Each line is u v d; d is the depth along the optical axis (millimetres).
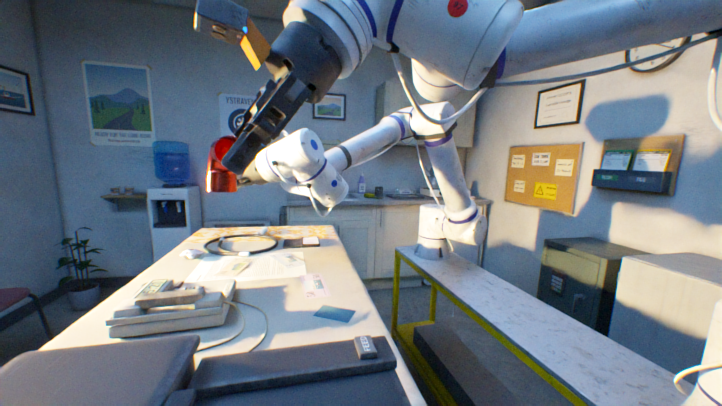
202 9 255
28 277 2245
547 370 766
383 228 2697
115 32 2442
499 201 2845
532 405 1538
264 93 287
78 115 2477
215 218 2873
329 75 316
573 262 1676
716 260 1336
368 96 3026
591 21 392
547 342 868
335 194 829
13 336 1974
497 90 2857
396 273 1783
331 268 937
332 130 2997
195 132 2706
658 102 1586
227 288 704
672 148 1516
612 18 388
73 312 2289
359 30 309
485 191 3055
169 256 1002
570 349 839
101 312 641
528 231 2490
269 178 789
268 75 2771
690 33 404
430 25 310
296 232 1370
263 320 629
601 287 1521
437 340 1551
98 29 2412
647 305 1261
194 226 2621
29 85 2251
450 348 1488
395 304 1818
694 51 1440
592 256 1566
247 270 899
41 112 2373
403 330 1806
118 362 203
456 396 1273
